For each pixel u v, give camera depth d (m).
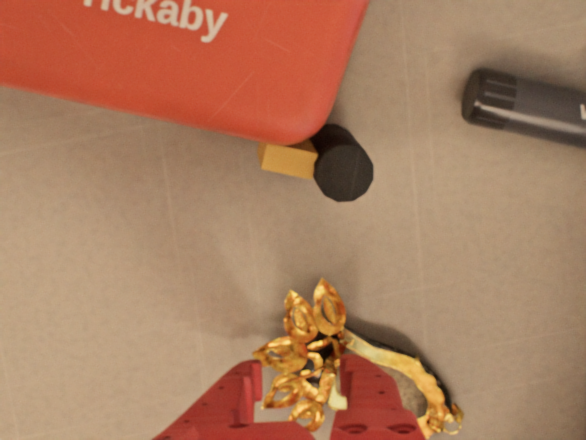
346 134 0.254
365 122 0.275
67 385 0.288
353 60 0.271
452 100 0.276
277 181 0.278
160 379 0.290
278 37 0.224
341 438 0.197
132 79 0.224
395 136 0.277
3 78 0.224
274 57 0.225
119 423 0.293
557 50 0.274
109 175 0.273
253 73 0.226
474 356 0.296
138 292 0.283
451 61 0.273
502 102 0.261
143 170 0.274
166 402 0.292
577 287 0.293
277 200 0.279
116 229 0.277
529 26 0.272
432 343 0.294
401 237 0.285
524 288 0.292
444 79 0.274
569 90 0.267
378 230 0.284
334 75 0.229
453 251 0.287
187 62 0.224
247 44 0.224
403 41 0.270
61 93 0.226
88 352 0.286
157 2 0.220
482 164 0.281
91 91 0.225
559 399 0.302
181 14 0.221
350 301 0.289
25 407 0.289
